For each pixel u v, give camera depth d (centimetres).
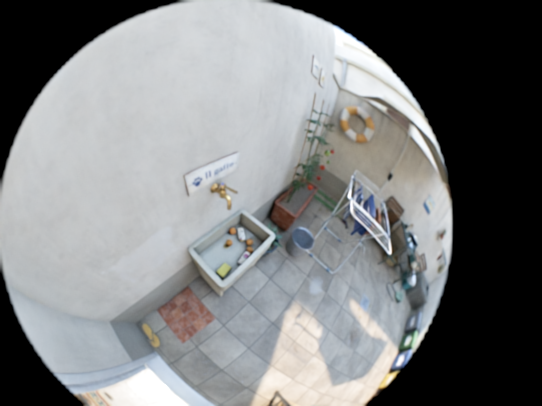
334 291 119.3
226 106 39.5
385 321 70.8
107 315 58.7
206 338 97.4
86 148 18.7
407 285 78.1
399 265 109.1
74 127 12.4
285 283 129.8
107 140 22.2
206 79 26.9
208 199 70.1
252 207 120.3
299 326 101.3
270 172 102.0
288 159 112.0
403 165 67.9
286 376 68.5
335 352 73.5
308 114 82.7
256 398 54.5
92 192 26.7
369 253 145.8
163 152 37.4
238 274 74.6
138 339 78.7
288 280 131.6
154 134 31.2
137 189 38.7
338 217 188.8
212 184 64.8
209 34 11.7
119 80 12.7
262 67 31.1
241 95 38.9
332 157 180.3
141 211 45.0
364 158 130.7
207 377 72.2
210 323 106.4
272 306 116.1
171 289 107.0
